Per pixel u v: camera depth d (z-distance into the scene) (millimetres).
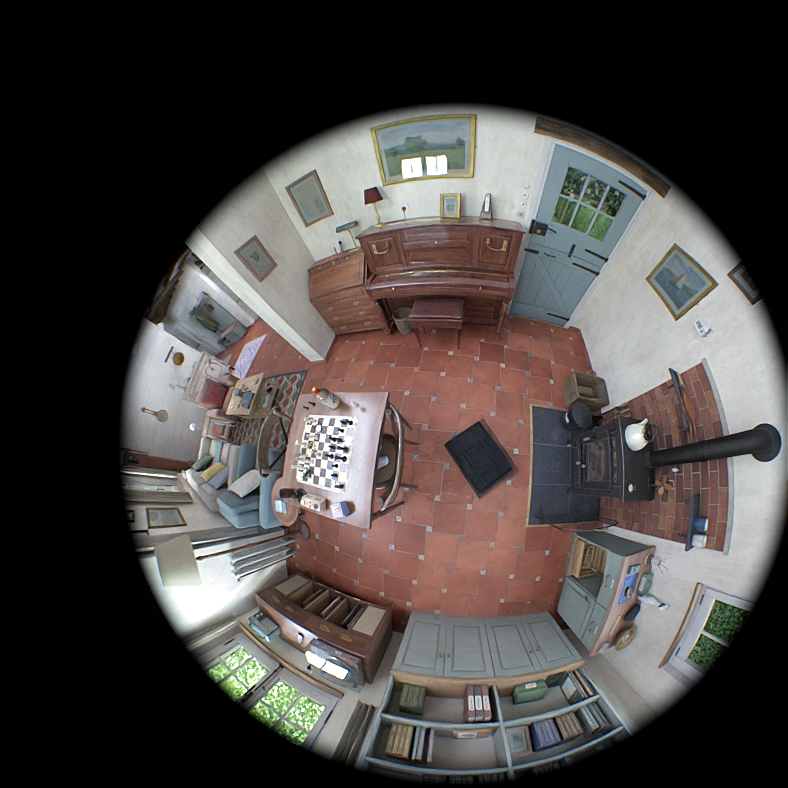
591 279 1135
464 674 614
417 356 1853
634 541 936
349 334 1964
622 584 673
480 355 1852
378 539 1480
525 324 1971
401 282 1159
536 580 1387
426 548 1471
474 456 1546
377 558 1440
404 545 1474
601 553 1220
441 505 1551
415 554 1457
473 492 1575
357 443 907
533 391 1768
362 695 378
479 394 1756
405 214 752
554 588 1356
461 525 1516
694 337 414
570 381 1618
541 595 1345
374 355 1870
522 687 485
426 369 1816
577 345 1926
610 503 1357
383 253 958
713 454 329
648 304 730
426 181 451
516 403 1738
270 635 422
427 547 1473
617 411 1370
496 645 908
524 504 1547
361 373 1822
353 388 1785
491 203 621
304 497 786
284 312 978
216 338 1809
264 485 984
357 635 761
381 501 728
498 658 757
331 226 680
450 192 564
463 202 657
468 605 1344
